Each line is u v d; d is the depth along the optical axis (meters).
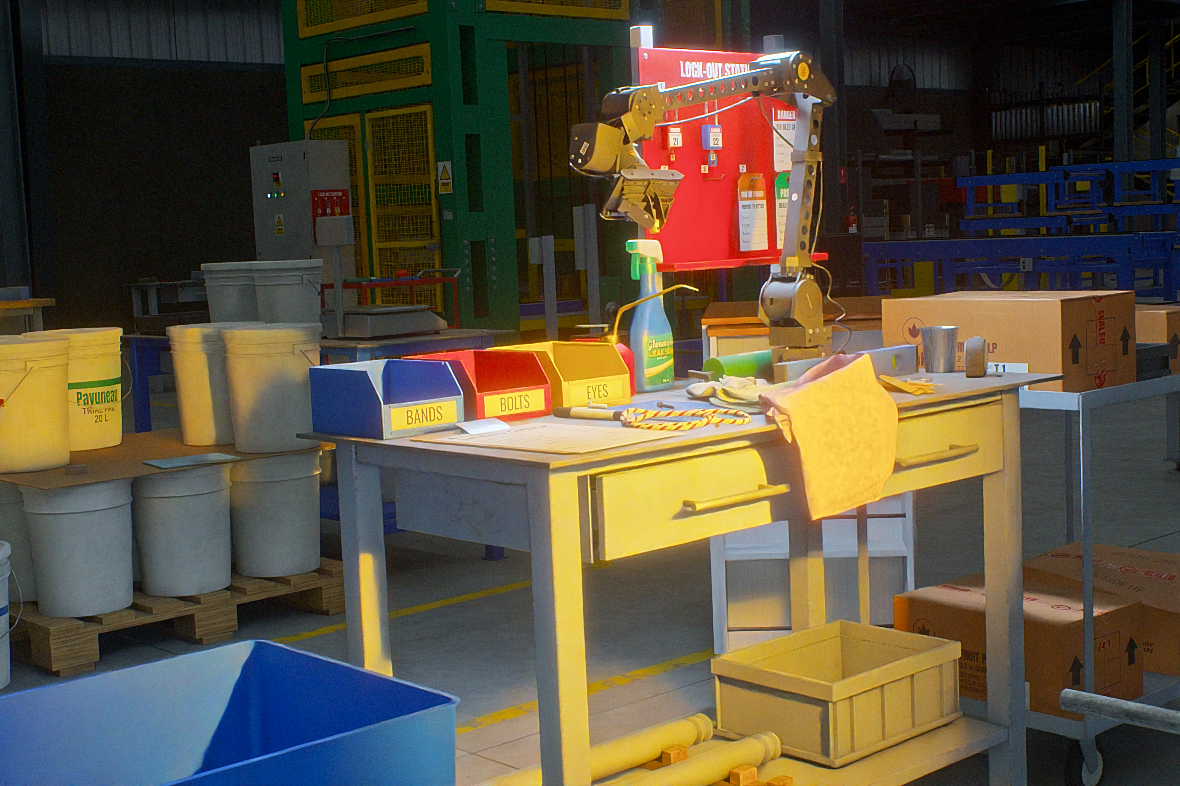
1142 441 7.874
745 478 2.422
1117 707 0.711
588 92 13.614
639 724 3.777
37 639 4.467
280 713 2.394
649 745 2.739
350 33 12.705
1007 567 2.895
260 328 4.988
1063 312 3.042
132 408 11.720
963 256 16.137
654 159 2.960
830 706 2.719
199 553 4.728
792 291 2.834
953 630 3.291
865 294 23.459
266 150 12.867
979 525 5.968
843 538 3.963
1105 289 21.898
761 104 3.145
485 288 12.165
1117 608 3.225
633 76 2.960
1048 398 3.038
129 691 2.299
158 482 4.676
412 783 2.025
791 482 2.492
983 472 2.831
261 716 2.430
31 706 2.204
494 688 4.129
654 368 2.891
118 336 5.263
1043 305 3.059
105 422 5.209
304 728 2.348
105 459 4.924
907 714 2.862
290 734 2.377
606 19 13.886
